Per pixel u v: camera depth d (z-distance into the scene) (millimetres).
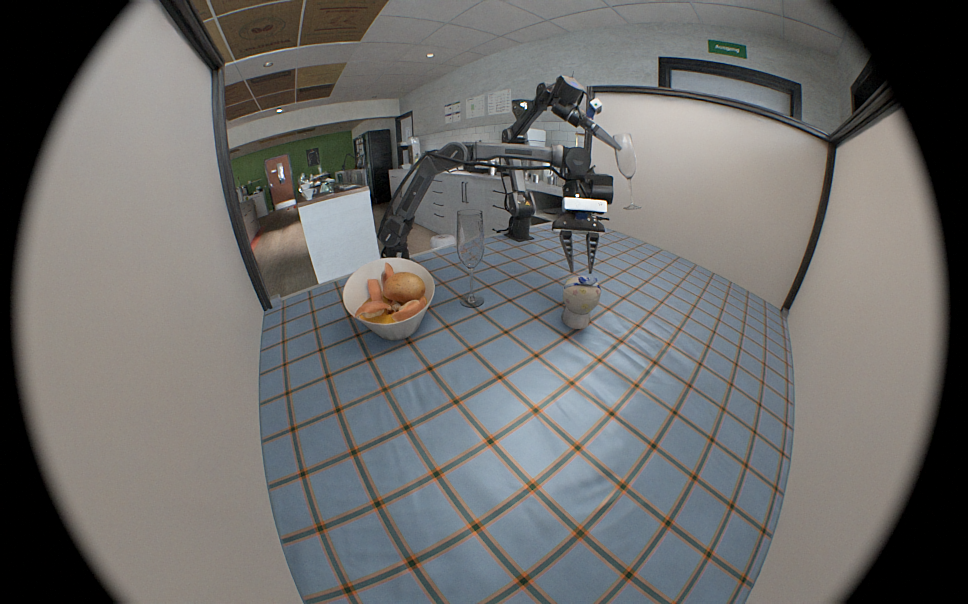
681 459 277
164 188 155
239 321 397
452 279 727
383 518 239
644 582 150
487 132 2920
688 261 899
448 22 1393
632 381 414
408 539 221
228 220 429
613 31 1180
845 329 167
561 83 514
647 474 271
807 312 377
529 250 908
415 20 1291
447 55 2228
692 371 417
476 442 336
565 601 153
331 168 8383
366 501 255
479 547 217
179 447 113
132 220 96
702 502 213
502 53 2126
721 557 136
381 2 925
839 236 226
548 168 526
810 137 260
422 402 392
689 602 104
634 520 222
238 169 6053
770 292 619
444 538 225
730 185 635
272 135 3276
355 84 2834
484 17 1319
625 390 399
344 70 2154
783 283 560
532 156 515
